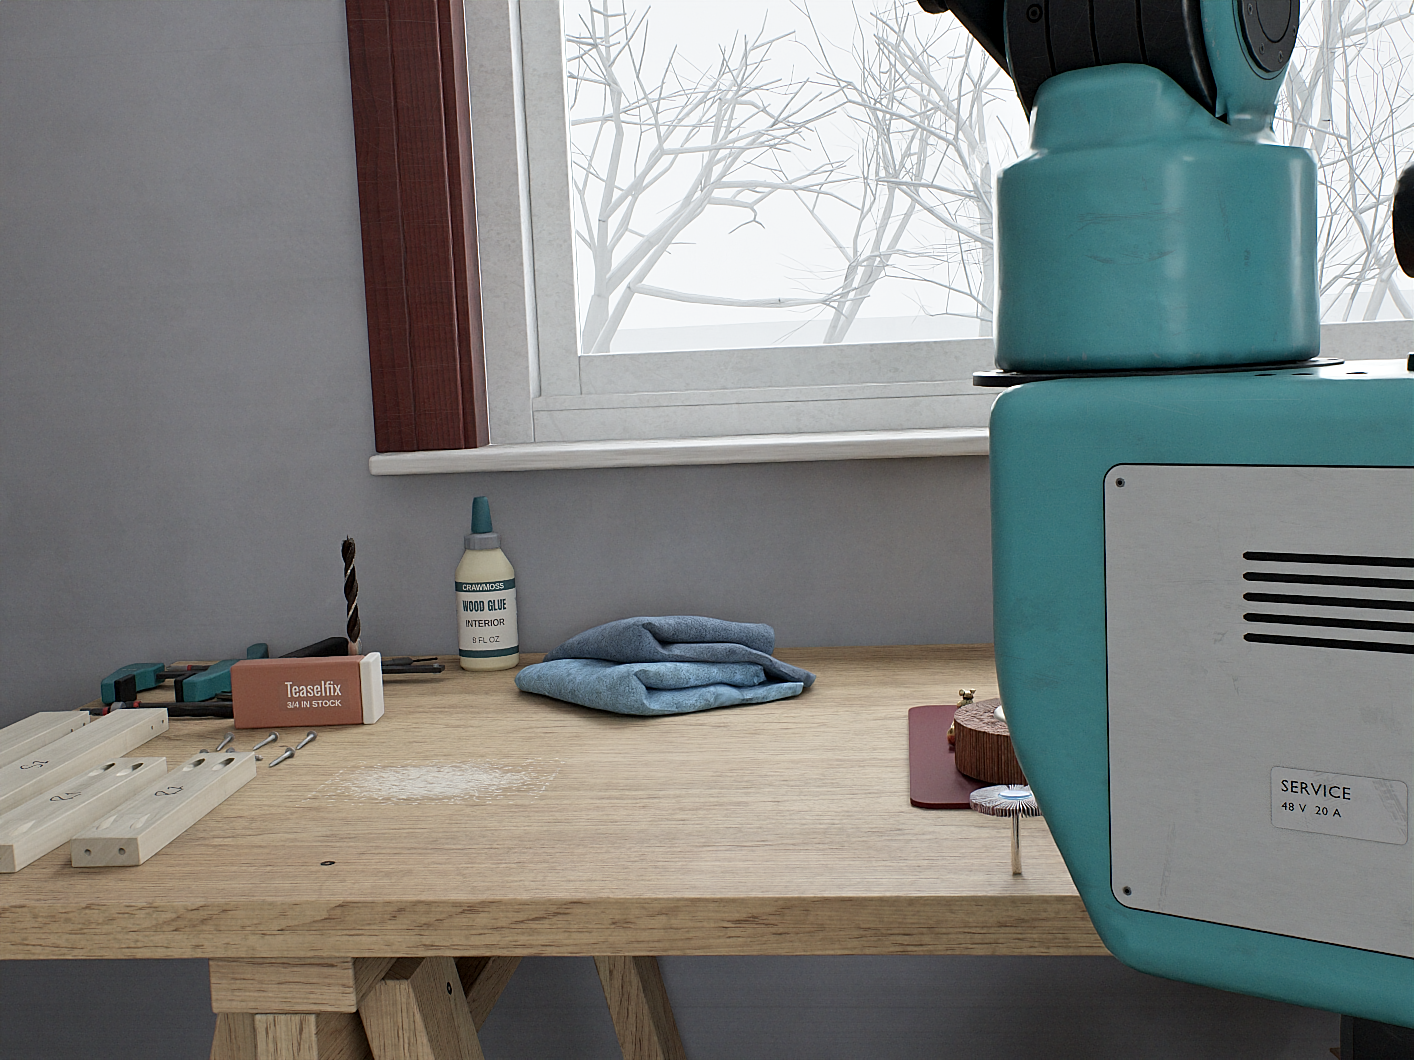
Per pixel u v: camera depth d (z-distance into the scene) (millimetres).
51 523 1834
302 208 1765
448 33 1728
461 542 1789
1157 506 684
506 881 1020
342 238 1764
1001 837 1064
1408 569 630
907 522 1736
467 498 1782
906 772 1227
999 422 724
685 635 1494
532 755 1325
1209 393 672
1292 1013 1754
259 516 1809
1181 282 748
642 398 1806
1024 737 734
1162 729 694
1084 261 762
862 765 1252
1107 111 763
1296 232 765
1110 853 715
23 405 1822
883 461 1732
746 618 1766
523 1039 1846
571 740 1368
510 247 1802
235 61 1754
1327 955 666
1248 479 661
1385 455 631
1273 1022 1757
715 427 1801
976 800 985
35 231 1798
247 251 1776
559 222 1839
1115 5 758
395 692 1587
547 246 1843
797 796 1176
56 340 1810
